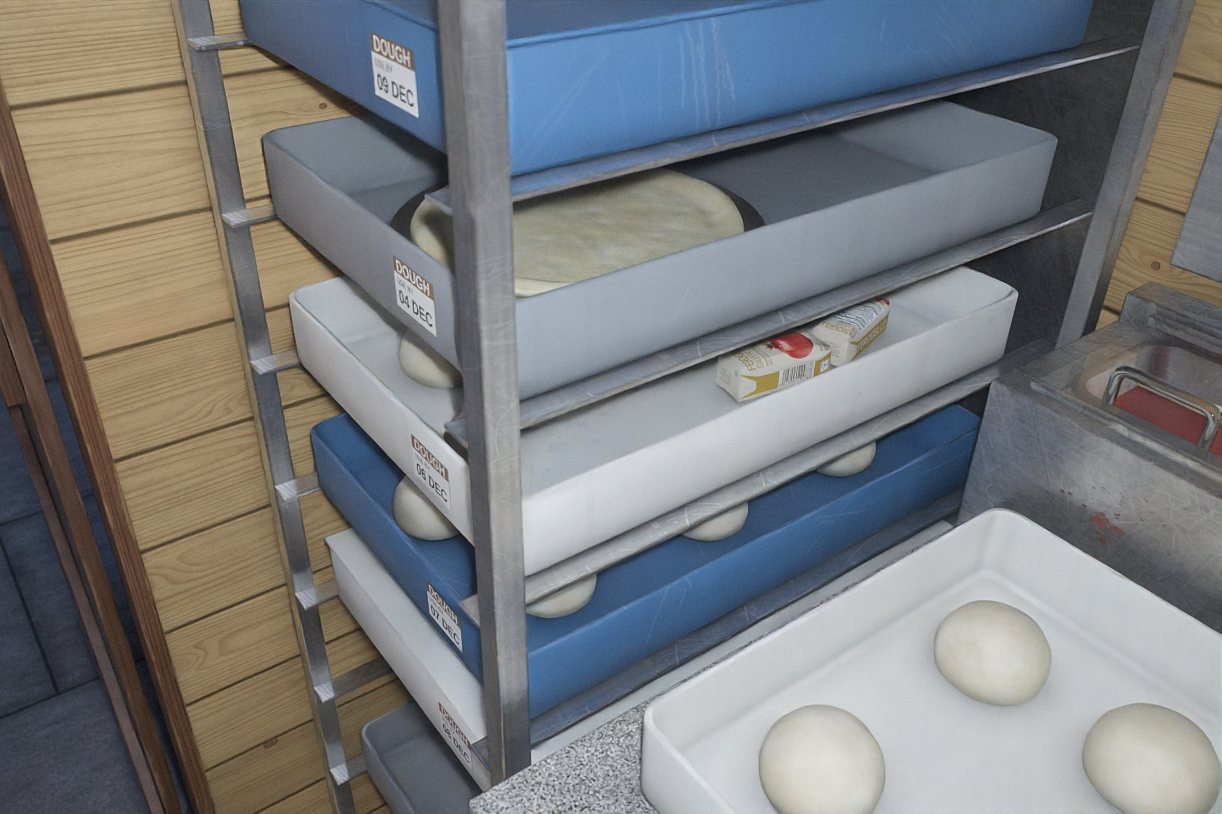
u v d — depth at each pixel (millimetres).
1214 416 785
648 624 900
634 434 935
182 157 969
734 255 754
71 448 2622
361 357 1041
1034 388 881
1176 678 810
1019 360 1070
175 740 1285
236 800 1380
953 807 725
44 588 2197
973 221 920
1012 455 917
